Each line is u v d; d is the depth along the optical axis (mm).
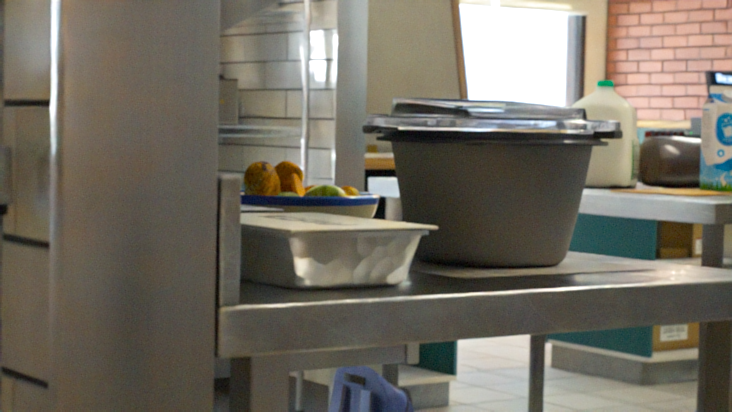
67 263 1146
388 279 1396
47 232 1171
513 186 1565
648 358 6501
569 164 1589
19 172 1212
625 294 1467
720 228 3229
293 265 1350
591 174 3730
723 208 3190
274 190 1820
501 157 1557
